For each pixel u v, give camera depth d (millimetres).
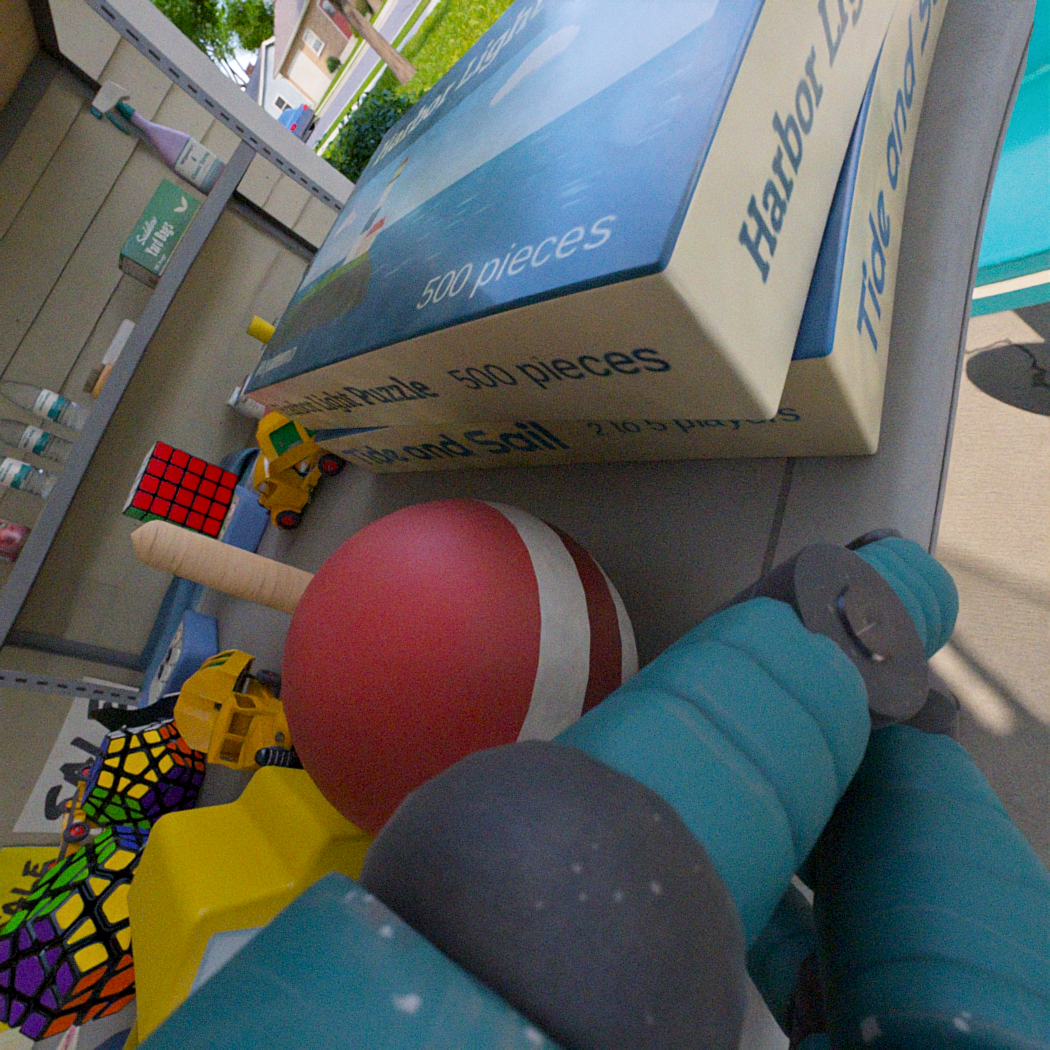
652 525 170
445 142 185
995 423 709
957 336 138
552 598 105
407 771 93
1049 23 581
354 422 240
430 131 211
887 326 131
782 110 89
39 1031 210
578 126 110
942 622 52
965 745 610
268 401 265
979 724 608
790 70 89
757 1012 101
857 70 108
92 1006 221
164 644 1252
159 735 340
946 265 132
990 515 676
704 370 94
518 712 95
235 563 180
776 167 90
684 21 95
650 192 81
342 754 97
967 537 687
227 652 322
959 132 142
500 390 140
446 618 97
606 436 170
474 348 121
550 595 105
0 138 1189
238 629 410
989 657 624
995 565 653
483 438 207
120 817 320
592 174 96
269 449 339
